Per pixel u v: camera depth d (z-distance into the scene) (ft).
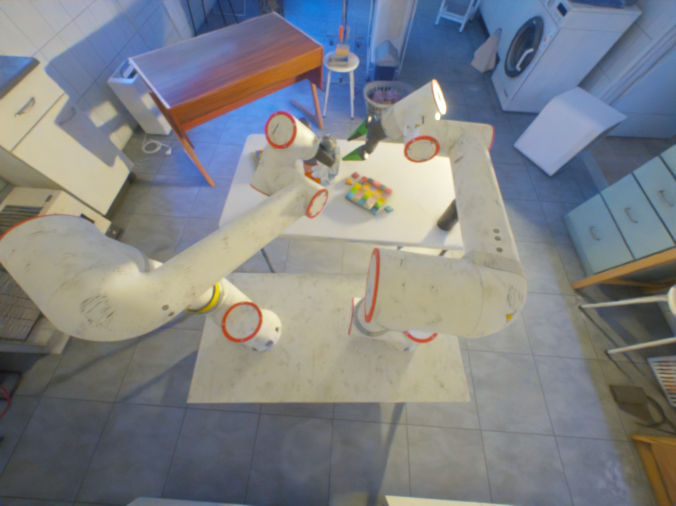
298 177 1.816
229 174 6.941
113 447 4.196
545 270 5.881
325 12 11.413
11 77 3.965
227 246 1.362
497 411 4.577
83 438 4.239
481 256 1.159
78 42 5.878
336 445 4.289
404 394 2.658
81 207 5.028
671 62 6.129
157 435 4.285
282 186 1.813
